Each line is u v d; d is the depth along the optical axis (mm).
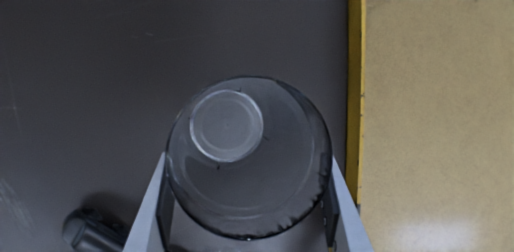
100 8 371
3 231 369
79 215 348
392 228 1224
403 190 1222
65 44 368
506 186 1274
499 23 1242
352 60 397
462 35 1225
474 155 1251
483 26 1234
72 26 368
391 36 1193
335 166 166
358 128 382
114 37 374
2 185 367
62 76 370
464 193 1253
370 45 1186
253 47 392
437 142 1230
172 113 385
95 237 338
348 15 405
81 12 369
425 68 1213
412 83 1209
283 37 395
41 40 365
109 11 372
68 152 374
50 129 371
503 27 1244
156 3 378
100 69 374
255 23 391
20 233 371
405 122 1212
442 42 1216
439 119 1227
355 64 389
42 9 364
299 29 397
